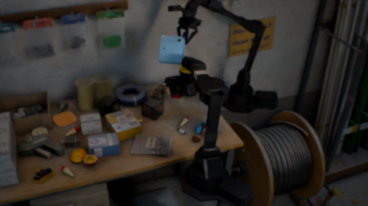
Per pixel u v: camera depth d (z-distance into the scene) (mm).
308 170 2213
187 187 1491
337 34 2267
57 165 1583
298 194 2417
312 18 2331
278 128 2312
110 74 2024
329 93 2423
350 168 2592
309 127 2195
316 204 2403
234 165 2406
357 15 2258
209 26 2088
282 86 2565
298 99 2666
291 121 2343
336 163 2725
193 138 1727
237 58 2286
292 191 2476
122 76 2059
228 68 2303
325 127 2590
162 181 2585
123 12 1792
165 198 2287
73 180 1515
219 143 1732
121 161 1617
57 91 1961
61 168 1569
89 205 1784
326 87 2452
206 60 2209
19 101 1862
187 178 1532
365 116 2666
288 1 2191
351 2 2115
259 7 2140
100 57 1947
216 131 1362
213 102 1271
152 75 2127
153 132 1786
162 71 2138
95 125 1743
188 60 1524
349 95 2192
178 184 2566
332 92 2415
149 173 2539
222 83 1308
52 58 1852
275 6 2177
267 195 2077
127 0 1815
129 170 1573
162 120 1865
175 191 2513
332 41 2315
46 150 1658
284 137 2228
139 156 1646
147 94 2054
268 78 2474
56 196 1726
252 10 2134
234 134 1789
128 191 2501
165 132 1788
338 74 2393
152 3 1889
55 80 1923
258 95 1975
